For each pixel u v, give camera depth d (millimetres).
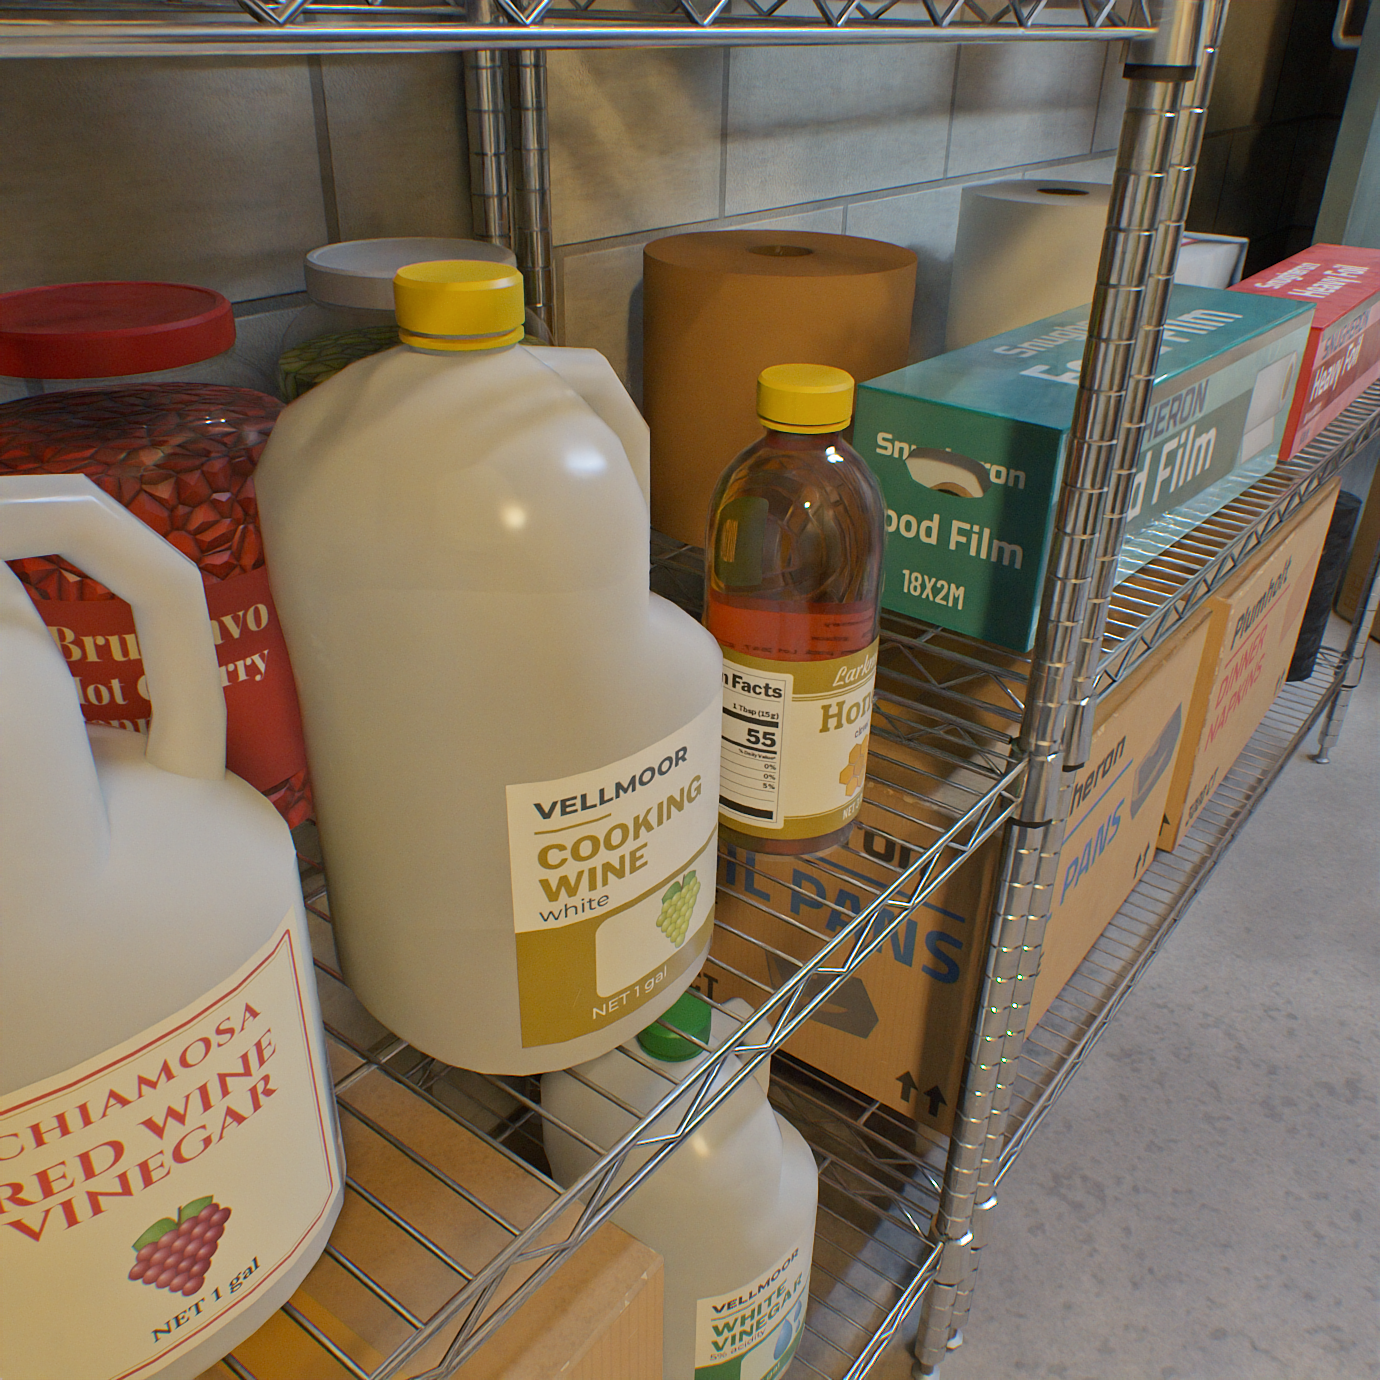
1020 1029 875
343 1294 605
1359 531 2273
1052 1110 1278
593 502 397
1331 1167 1222
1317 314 1143
